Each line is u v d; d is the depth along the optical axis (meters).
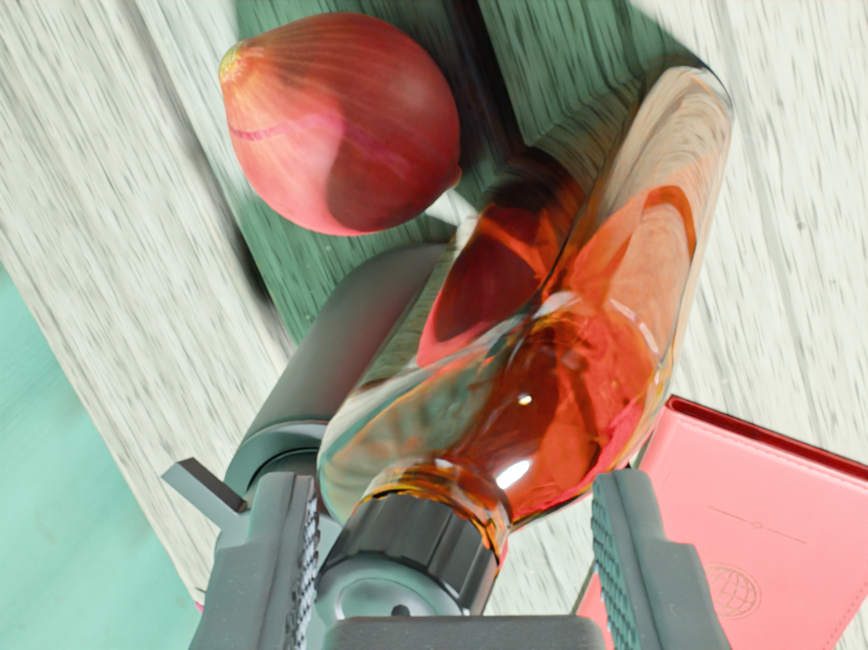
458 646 0.120
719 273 0.385
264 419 0.340
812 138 0.351
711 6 0.340
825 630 0.438
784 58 0.341
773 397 0.403
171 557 0.558
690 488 0.423
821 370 0.392
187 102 0.416
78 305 0.488
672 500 0.428
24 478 0.511
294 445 0.331
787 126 0.351
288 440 0.331
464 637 0.122
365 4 0.374
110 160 0.441
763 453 0.405
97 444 0.569
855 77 0.337
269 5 0.385
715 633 0.173
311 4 0.380
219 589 0.184
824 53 0.337
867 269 0.367
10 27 0.424
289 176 0.331
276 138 0.326
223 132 0.418
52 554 0.526
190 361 0.484
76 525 0.542
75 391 0.519
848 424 0.399
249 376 0.478
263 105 0.325
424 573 0.196
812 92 0.344
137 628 0.574
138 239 0.458
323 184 0.330
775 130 0.353
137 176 0.441
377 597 0.201
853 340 0.382
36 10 0.416
